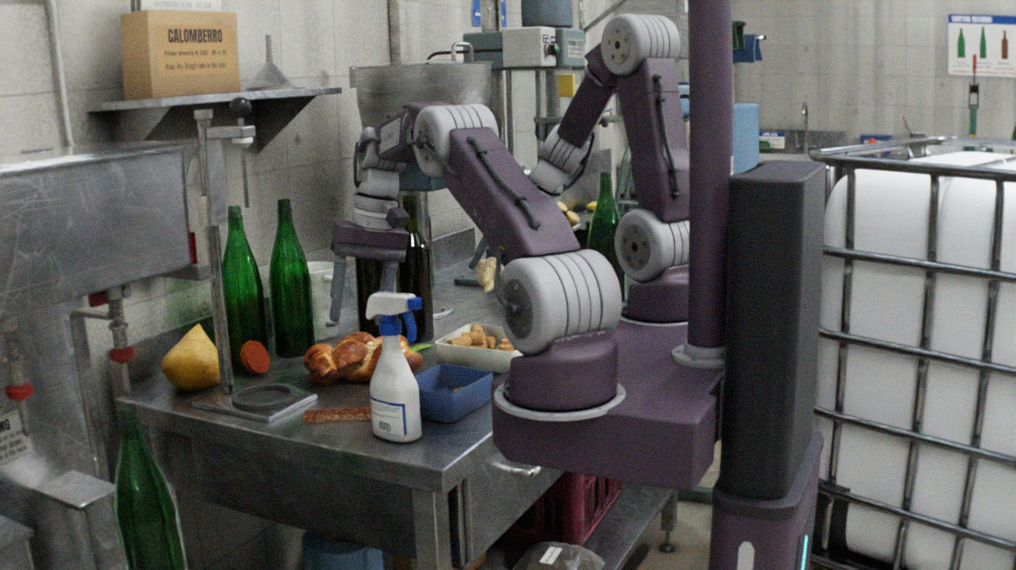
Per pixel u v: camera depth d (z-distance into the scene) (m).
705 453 0.943
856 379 2.159
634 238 1.271
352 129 2.197
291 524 1.512
